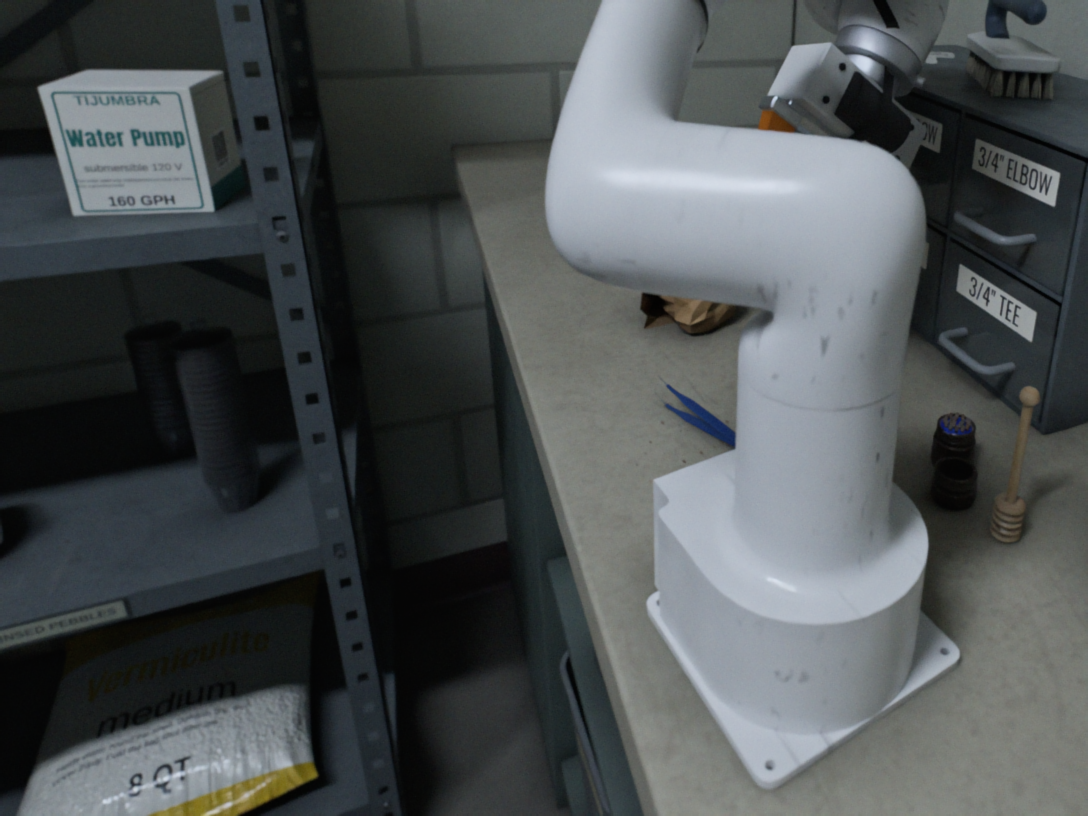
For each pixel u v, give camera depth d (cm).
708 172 34.0
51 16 102.8
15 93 104.7
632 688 41.9
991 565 51.4
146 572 89.6
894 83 67.8
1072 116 67.4
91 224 77.9
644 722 40.2
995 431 65.0
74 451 107.6
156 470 105.0
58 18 103.1
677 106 41.7
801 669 38.0
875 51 65.8
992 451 62.5
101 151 78.1
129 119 77.8
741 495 39.8
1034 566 51.5
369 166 126.2
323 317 129.6
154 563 90.9
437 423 145.2
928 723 41.0
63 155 77.5
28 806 100.5
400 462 144.5
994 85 72.8
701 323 76.0
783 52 151.5
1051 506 56.9
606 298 82.8
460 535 154.7
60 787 101.3
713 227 33.6
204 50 112.0
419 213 131.9
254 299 125.2
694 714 40.7
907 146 69.7
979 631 46.5
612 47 37.9
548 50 132.4
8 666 125.2
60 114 76.3
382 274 132.5
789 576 38.9
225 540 94.6
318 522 93.3
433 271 136.0
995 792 37.9
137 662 116.7
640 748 39.0
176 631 122.7
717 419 62.5
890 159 35.1
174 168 80.2
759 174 33.8
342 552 95.6
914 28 66.9
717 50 145.5
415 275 134.9
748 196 33.5
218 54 112.9
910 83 68.1
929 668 43.4
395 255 132.4
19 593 86.1
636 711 40.7
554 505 58.2
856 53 67.3
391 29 121.4
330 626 135.3
